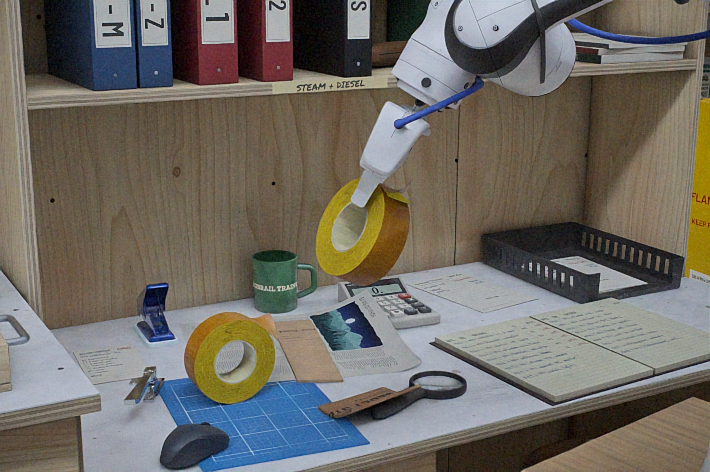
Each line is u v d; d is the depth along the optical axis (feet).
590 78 7.348
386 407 4.723
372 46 5.748
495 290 6.574
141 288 6.073
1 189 5.050
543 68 3.638
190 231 6.142
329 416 4.722
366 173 3.911
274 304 6.110
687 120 6.626
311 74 5.514
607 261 7.191
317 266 6.614
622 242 7.068
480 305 6.286
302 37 5.719
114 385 5.090
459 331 5.743
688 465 4.381
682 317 6.103
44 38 5.495
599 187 7.414
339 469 4.354
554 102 7.240
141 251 6.022
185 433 4.282
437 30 3.884
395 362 5.380
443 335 5.681
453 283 6.713
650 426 4.750
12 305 4.707
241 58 5.347
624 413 7.427
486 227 7.197
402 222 3.961
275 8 5.090
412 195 6.842
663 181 6.869
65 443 3.829
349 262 3.970
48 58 5.451
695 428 4.730
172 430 4.606
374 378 5.192
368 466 4.424
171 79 4.946
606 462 4.406
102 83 4.778
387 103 3.816
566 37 3.752
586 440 6.777
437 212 6.969
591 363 5.292
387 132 3.762
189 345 4.795
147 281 6.081
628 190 7.164
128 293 6.041
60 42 5.194
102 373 5.223
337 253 4.049
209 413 4.756
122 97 4.797
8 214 4.969
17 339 3.916
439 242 7.032
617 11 7.049
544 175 7.343
